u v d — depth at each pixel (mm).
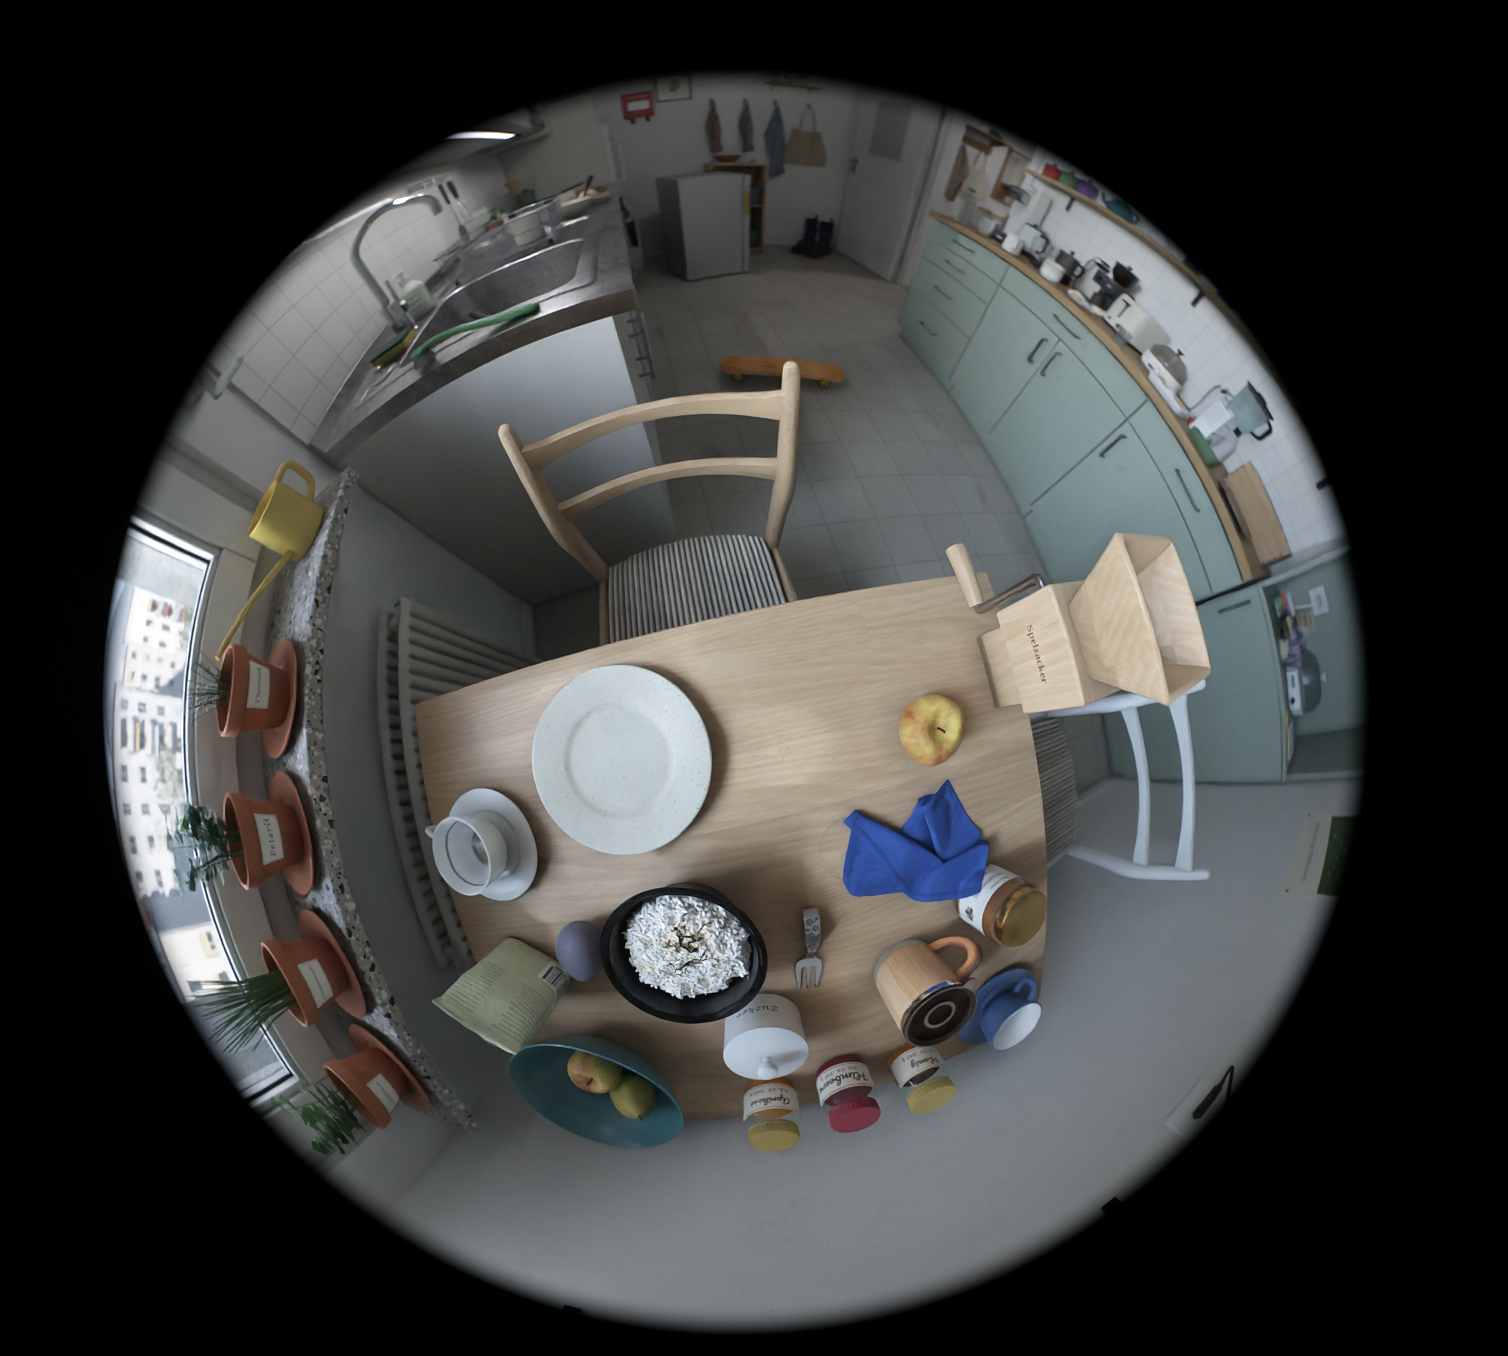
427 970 390
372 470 386
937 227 545
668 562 725
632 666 374
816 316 1374
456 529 666
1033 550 1197
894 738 383
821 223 1191
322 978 148
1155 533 580
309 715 233
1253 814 275
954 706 321
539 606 1171
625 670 374
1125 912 419
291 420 172
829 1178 188
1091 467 730
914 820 364
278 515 177
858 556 1185
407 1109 162
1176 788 679
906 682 389
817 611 398
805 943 333
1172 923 291
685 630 396
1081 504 846
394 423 329
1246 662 369
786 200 1053
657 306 1397
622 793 372
